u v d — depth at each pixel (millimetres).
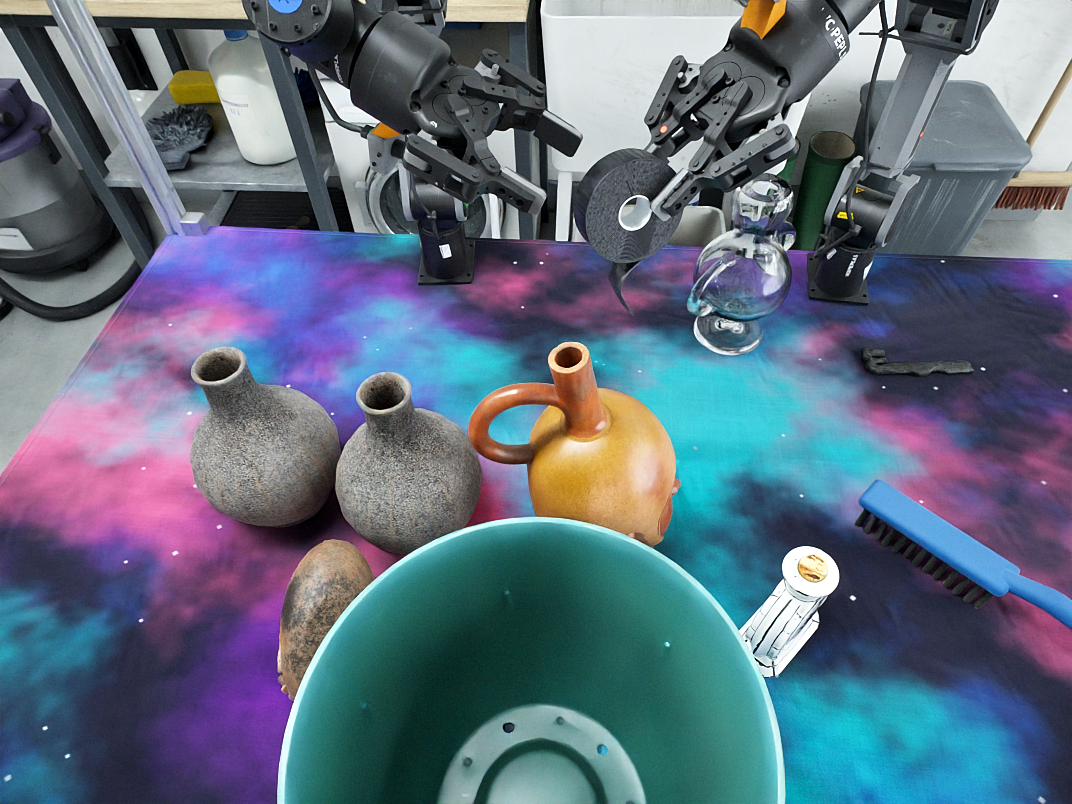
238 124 1697
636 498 630
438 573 546
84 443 891
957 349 956
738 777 490
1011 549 769
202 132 1828
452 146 548
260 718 677
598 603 594
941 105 1834
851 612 728
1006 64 1953
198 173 1757
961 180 1752
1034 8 1846
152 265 1109
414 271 1087
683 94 580
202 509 825
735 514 804
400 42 519
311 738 468
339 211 2262
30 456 880
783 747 650
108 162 1796
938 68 794
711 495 820
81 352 2037
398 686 583
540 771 627
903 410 893
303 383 946
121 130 1021
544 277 1071
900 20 772
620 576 553
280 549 790
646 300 1033
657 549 778
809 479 831
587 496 624
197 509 825
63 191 2110
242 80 1609
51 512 828
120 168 1777
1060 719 661
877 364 940
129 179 1746
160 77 2147
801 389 918
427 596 555
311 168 1678
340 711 509
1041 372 927
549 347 977
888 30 795
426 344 987
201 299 1057
